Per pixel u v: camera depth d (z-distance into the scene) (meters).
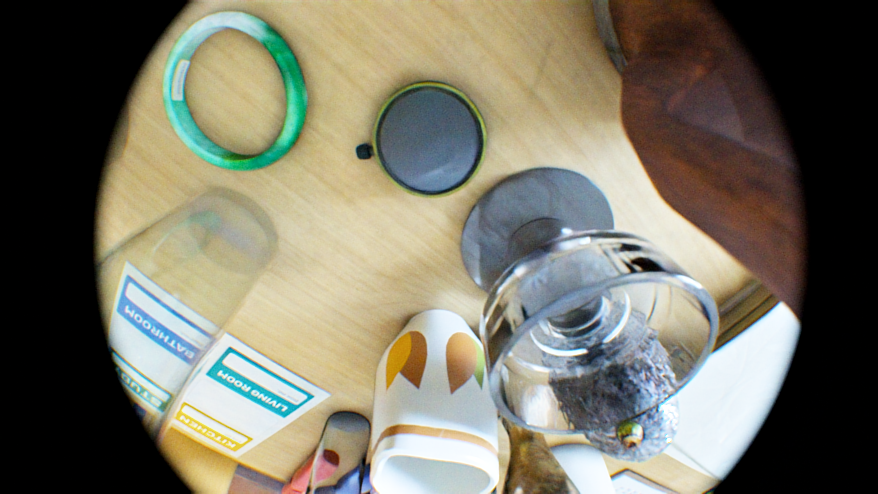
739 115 0.060
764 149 0.063
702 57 0.058
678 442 0.248
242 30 0.107
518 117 0.139
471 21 0.119
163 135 0.135
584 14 0.118
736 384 0.208
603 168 0.151
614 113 0.138
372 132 0.140
